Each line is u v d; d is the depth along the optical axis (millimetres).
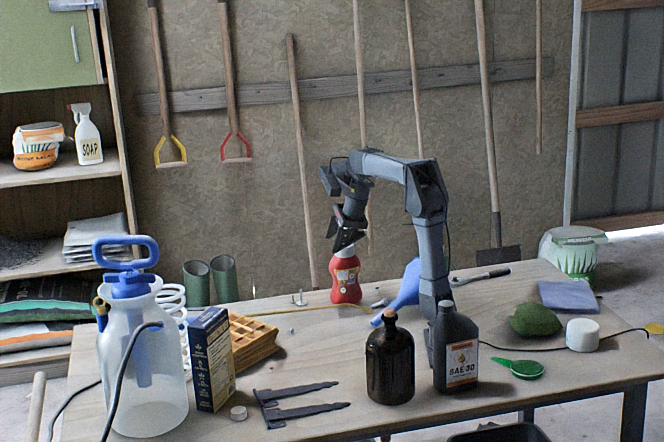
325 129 3821
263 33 3613
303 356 2044
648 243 4568
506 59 3915
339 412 1806
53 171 3291
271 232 3925
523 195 4175
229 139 3732
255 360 2018
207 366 1783
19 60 3042
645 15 4315
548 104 4042
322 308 2227
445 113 3933
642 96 4467
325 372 1967
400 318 2210
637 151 4572
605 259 4393
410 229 4090
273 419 1778
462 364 1829
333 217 2237
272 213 3895
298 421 1781
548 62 3947
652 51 4392
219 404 1841
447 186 4061
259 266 3968
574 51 3978
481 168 4071
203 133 3695
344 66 3744
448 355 1809
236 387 1923
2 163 3443
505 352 2014
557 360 1967
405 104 3871
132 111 3592
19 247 3439
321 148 3846
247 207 3857
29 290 3494
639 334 2065
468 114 3962
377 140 3898
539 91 3897
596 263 3947
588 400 3156
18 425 3187
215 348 1800
